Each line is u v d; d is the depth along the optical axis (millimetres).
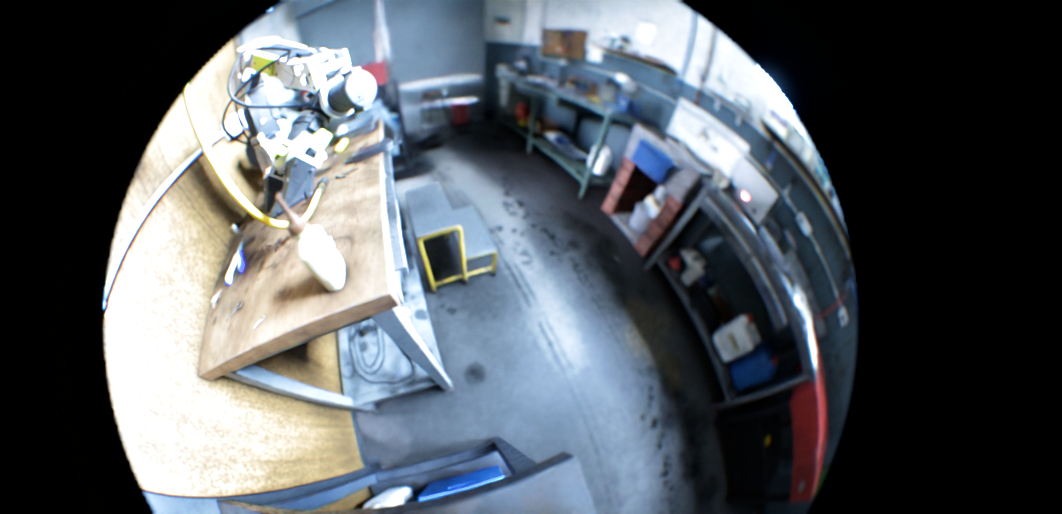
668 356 1144
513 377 1114
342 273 266
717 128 545
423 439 981
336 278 252
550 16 846
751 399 635
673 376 1087
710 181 625
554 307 1282
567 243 1505
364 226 319
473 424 1016
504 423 1018
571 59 1256
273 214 355
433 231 912
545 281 1358
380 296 265
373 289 267
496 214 1623
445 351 1169
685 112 707
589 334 1211
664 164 866
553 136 1891
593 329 1224
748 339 710
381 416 1020
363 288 267
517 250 1463
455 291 1323
